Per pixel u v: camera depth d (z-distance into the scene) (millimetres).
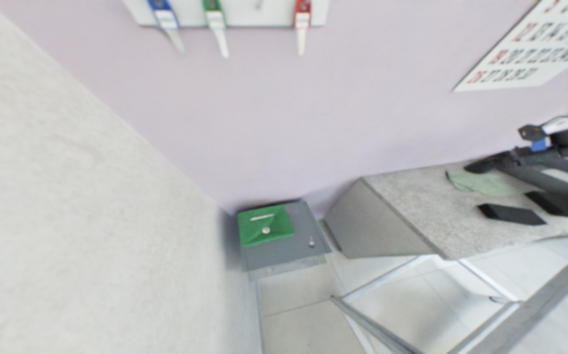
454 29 226
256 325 716
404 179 620
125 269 193
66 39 163
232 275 571
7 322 106
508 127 522
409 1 189
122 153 233
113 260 182
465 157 690
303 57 220
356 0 179
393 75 272
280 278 984
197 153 346
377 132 406
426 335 776
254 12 166
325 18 181
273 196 654
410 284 946
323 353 736
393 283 952
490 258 1054
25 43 154
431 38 231
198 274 351
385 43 225
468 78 304
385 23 204
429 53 250
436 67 274
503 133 554
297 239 545
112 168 211
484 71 297
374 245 678
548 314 304
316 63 230
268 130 327
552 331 286
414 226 457
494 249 398
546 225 448
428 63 265
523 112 458
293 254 505
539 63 306
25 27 151
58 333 127
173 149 322
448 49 250
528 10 223
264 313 853
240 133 319
